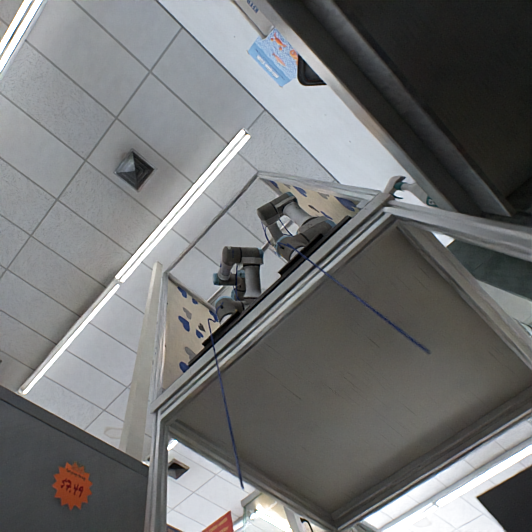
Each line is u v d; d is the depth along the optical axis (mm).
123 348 3302
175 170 2676
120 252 2927
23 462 606
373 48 439
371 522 4409
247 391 748
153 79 2433
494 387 759
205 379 686
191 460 3905
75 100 2474
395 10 471
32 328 3196
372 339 703
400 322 688
